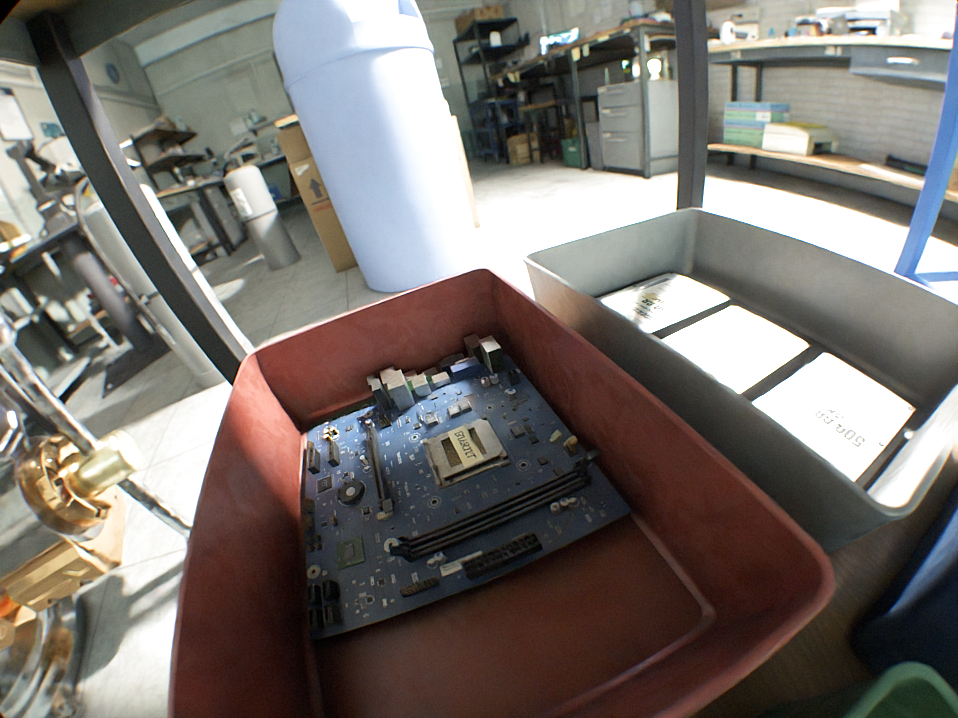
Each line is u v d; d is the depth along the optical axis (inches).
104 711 9.69
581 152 90.73
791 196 52.40
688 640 6.22
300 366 14.03
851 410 8.62
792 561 4.35
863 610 5.34
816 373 10.14
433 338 15.66
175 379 40.14
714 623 6.27
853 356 11.23
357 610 7.67
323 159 34.67
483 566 8.05
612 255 16.58
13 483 8.68
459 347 16.39
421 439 12.08
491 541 8.69
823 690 4.45
